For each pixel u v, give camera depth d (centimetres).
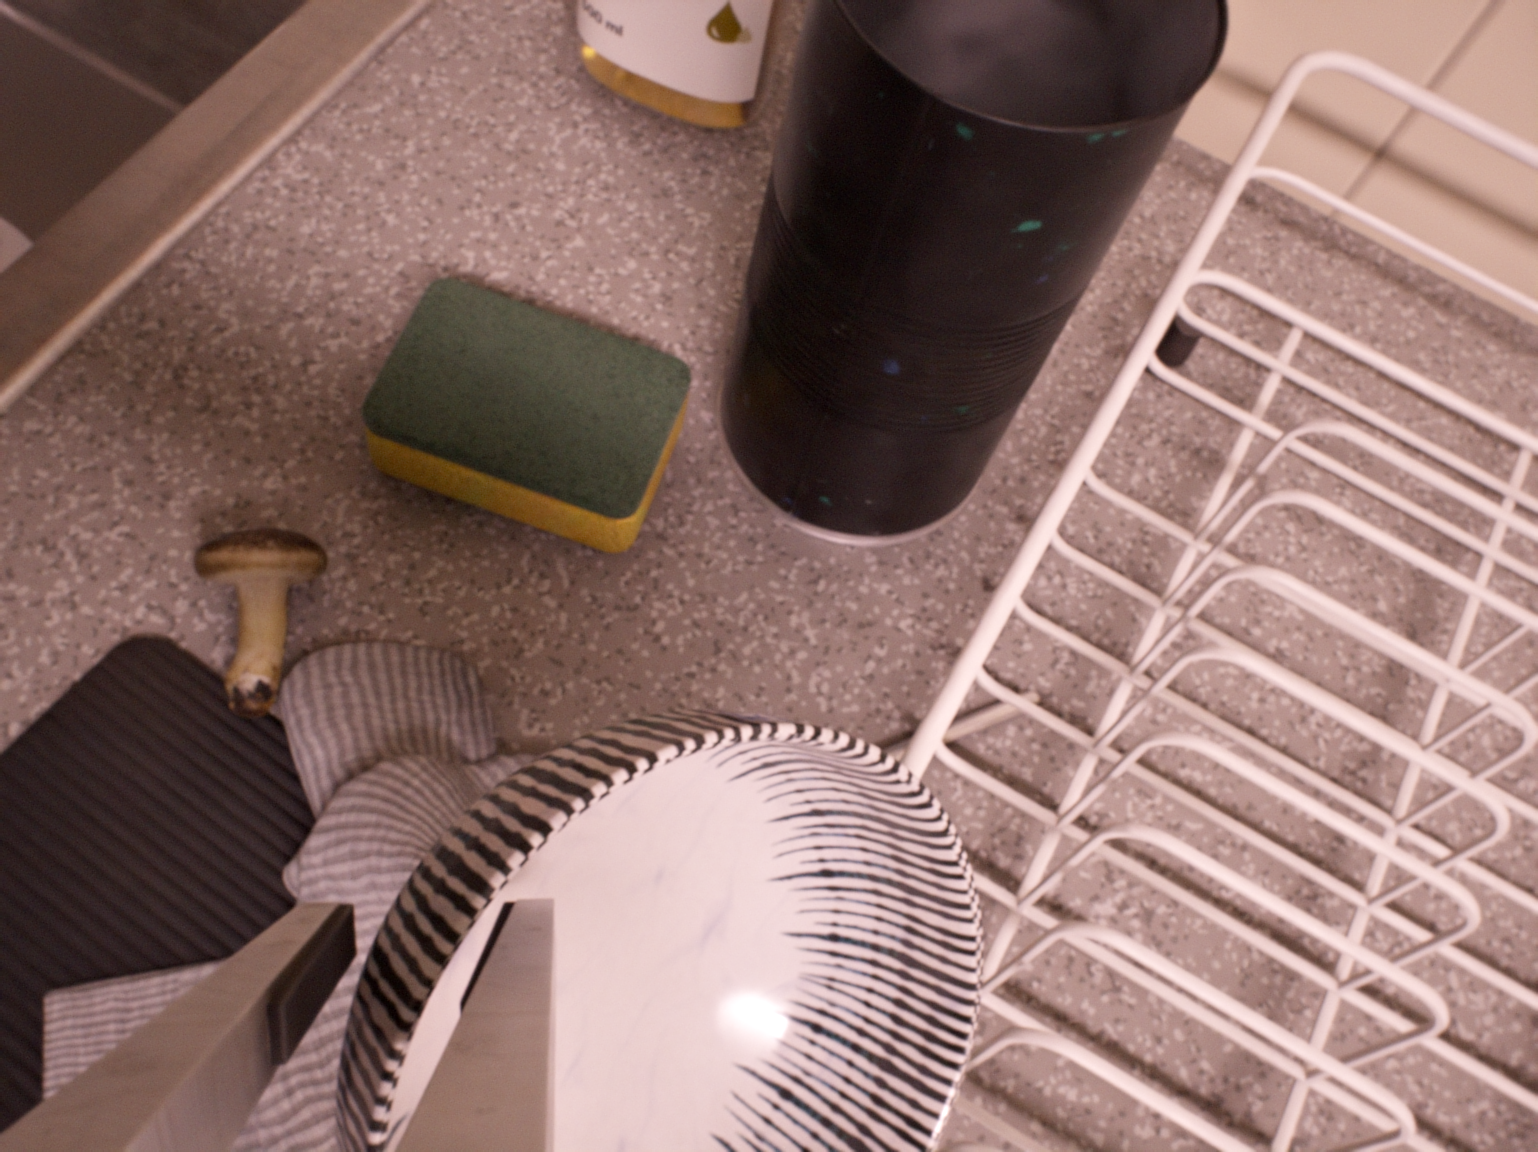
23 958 39.2
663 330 52.1
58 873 40.3
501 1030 15.6
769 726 19.5
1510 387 57.1
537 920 19.1
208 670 43.9
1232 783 47.5
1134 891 45.3
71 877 40.3
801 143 36.5
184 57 71.3
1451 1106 43.8
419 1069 21.5
